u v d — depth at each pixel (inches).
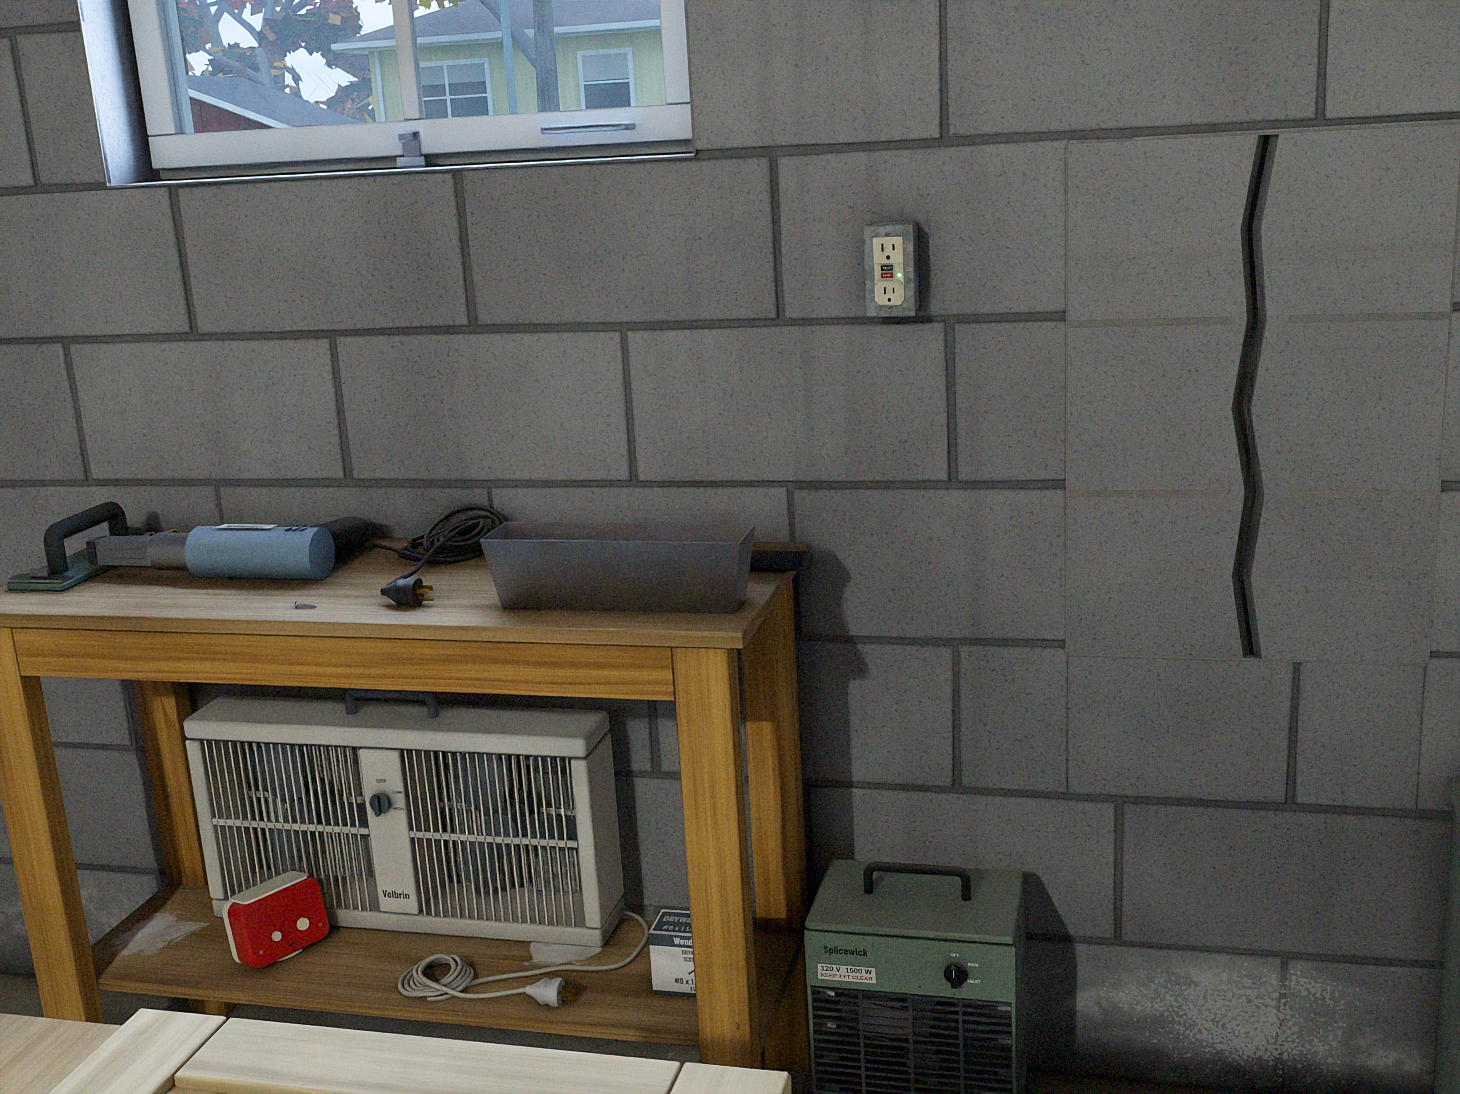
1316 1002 77.71
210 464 84.84
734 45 71.86
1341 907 76.04
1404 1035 77.06
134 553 77.50
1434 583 70.79
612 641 66.13
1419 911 75.15
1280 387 70.09
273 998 78.35
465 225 77.67
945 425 74.35
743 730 81.32
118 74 82.46
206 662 72.07
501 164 77.39
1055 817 78.45
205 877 90.17
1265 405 70.46
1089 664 75.80
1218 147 67.98
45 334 85.08
